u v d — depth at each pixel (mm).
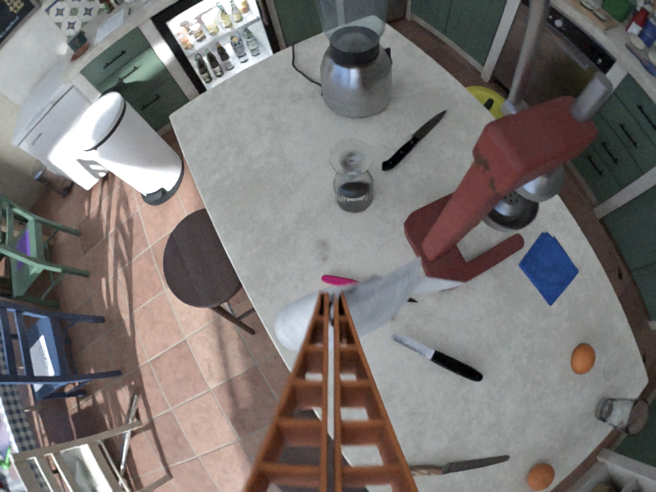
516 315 531
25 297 1346
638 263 1186
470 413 496
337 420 81
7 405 784
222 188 665
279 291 594
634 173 993
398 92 684
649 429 835
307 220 624
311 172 650
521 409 482
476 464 461
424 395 517
